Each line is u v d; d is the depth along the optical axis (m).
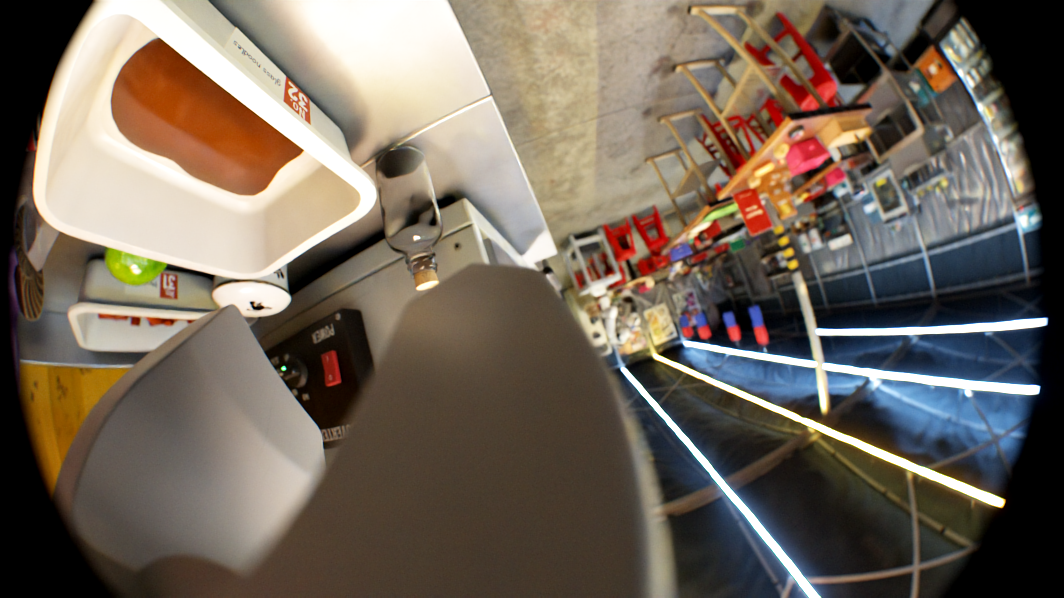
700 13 0.750
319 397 0.239
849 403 1.418
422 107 0.156
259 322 0.310
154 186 0.069
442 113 0.168
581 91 1.240
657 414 4.672
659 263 6.083
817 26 0.677
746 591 0.747
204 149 0.087
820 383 1.561
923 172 0.966
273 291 0.195
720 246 3.444
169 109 0.050
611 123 1.567
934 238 1.040
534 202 0.349
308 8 0.063
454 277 0.053
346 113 0.133
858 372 1.597
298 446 0.066
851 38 0.495
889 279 1.982
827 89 0.730
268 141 0.115
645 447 3.513
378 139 0.166
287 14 0.060
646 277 3.652
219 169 0.106
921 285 1.372
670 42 0.972
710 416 3.404
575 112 1.393
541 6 0.726
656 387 5.883
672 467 2.546
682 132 1.840
